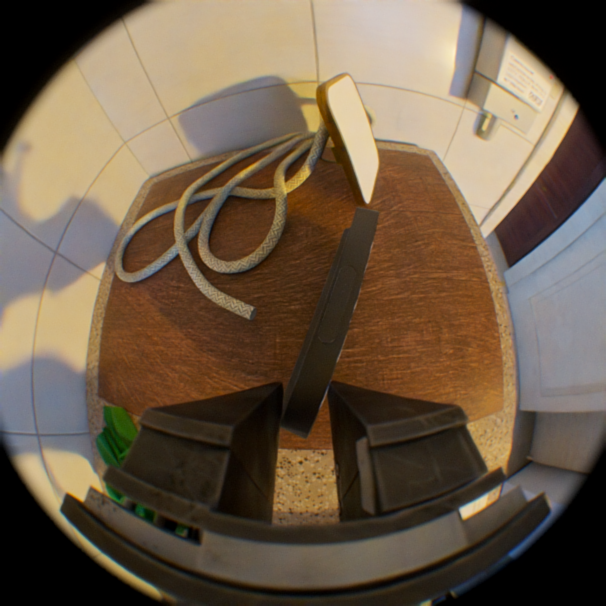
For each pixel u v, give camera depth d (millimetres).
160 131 227
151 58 87
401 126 249
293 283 193
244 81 180
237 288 196
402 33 83
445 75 128
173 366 175
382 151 255
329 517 117
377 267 192
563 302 497
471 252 189
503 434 118
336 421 80
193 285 202
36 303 103
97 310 210
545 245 624
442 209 211
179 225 205
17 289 69
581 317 352
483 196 355
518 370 843
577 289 384
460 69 105
